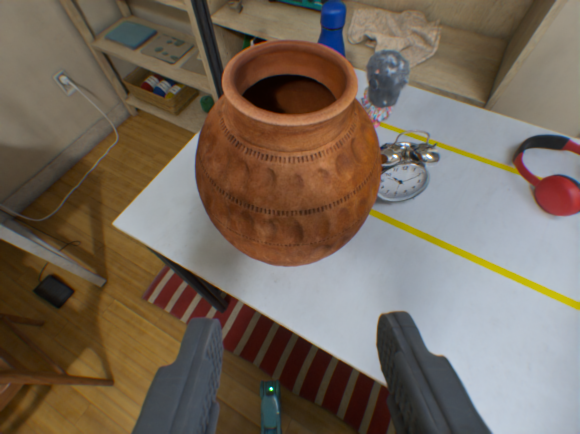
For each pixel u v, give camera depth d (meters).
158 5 1.488
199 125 1.679
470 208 0.596
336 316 0.502
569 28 0.816
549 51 0.875
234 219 0.351
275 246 0.363
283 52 0.350
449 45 0.877
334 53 0.333
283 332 1.251
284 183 0.313
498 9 0.837
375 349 0.477
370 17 0.897
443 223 0.582
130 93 1.821
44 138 1.530
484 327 0.489
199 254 0.561
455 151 0.667
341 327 0.494
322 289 0.524
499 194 0.611
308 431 1.092
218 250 0.564
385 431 1.079
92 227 1.517
